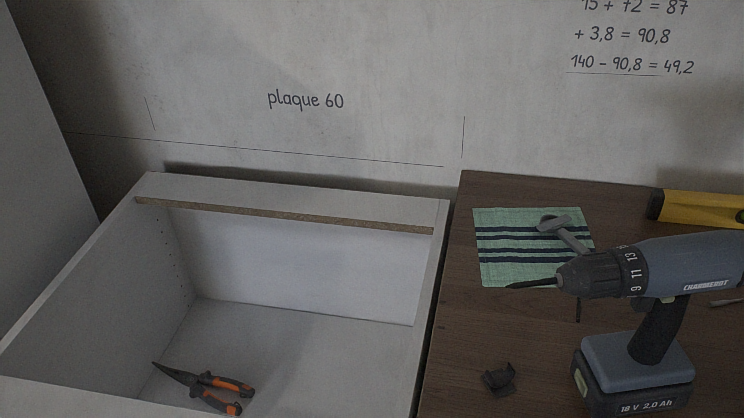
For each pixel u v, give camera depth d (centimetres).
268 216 108.3
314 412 115.7
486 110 99.8
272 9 96.9
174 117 115.3
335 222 105.6
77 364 101.6
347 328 131.3
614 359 66.9
